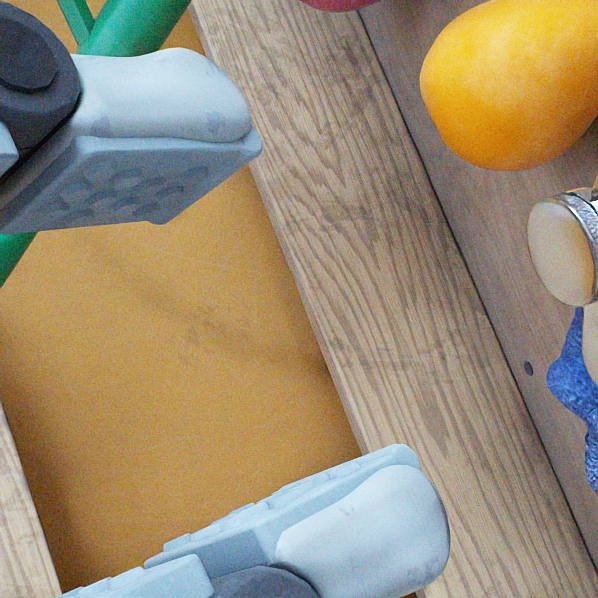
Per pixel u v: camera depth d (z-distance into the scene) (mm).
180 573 72
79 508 576
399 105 557
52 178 87
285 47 552
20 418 583
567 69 326
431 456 506
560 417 494
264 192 533
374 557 84
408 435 507
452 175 522
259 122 537
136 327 610
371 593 83
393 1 523
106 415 593
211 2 551
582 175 410
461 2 458
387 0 530
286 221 525
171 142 90
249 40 549
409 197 542
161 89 91
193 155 93
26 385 589
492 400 520
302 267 520
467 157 372
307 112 544
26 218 92
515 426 519
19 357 592
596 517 491
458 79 352
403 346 519
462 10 459
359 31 563
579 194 189
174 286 621
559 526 509
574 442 488
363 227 532
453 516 500
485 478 508
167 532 582
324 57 555
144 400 599
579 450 486
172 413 600
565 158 418
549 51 327
